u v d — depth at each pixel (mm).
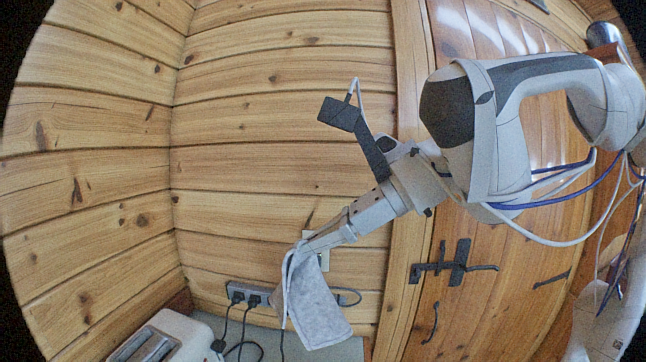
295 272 359
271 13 501
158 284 490
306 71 521
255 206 574
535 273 526
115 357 159
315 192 559
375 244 566
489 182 171
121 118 351
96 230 284
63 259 162
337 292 591
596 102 86
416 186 265
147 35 347
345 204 558
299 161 551
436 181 261
